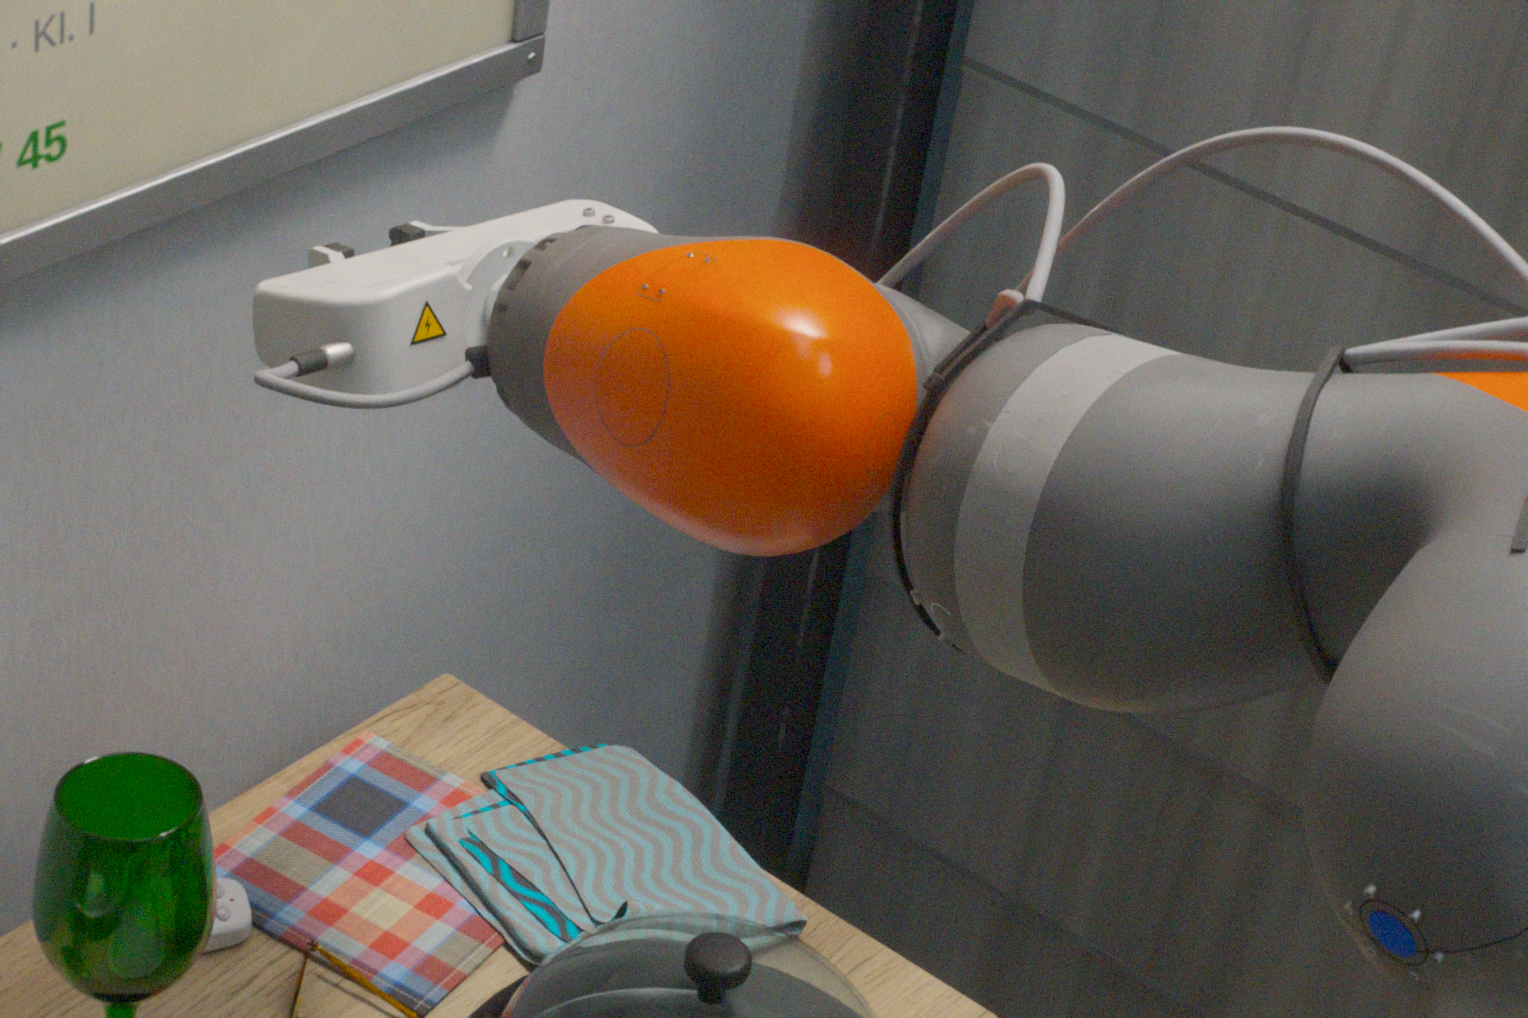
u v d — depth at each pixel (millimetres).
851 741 2098
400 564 1722
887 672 2051
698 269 1196
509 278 1280
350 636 1713
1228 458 1024
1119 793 1961
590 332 1217
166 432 1492
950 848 2077
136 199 1373
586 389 1216
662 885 1574
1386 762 916
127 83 1341
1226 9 1678
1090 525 1034
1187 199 1746
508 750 1663
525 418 1279
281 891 1534
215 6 1366
